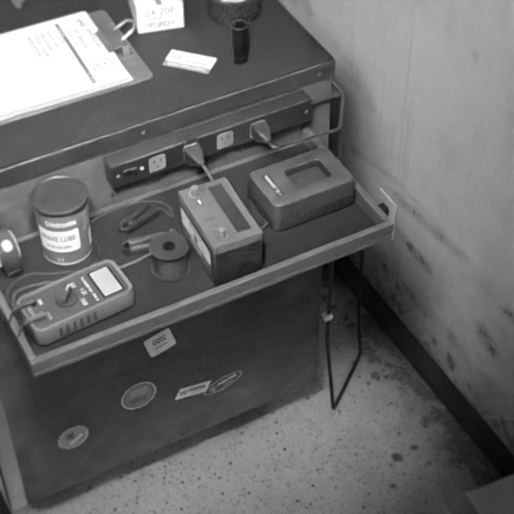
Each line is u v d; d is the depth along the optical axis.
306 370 2.777
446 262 2.697
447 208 2.608
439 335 2.855
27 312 1.910
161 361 2.500
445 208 2.615
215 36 2.216
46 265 2.033
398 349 3.083
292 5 2.948
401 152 2.707
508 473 2.774
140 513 2.750
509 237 2.422
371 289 3.103
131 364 2.459
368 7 2.612
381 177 2.840
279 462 2.844
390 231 2.072
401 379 3.014
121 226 2.089
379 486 2.794
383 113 2.719
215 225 1.961
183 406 2.639
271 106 2.147
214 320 2.496
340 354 3.073
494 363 2.660
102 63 2.136
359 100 2.803
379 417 2.933
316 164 2.131
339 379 3.016
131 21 2.181
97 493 2.789
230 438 2.894
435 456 2.851
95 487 2.801
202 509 2.756
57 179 2.000
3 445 2.429
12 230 2.070
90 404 2.479
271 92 2.143
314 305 2.629
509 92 2.244
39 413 2.420
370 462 2.841
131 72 2.136
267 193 2.061
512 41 2.180
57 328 1.892
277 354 2.681
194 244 2.023
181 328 2.461
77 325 1.914
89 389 2.447
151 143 2.079
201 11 2.273
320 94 2.214
